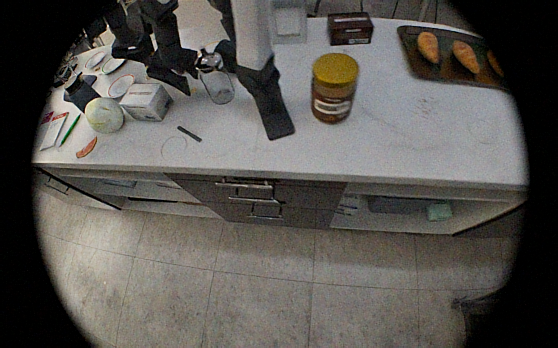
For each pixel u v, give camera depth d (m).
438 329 1.033
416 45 0.617
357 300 1.155
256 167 0.506
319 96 0.459
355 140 0.505
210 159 0.529
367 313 1.122
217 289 1.260
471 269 1.129
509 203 0.716
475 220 0.927
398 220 1.190
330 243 1.297
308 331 1.120
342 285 1.197
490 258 1.132
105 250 1.435
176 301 1.253
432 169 0.455
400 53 0.613
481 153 0.455
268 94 0.482
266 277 1.261
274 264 1.285
